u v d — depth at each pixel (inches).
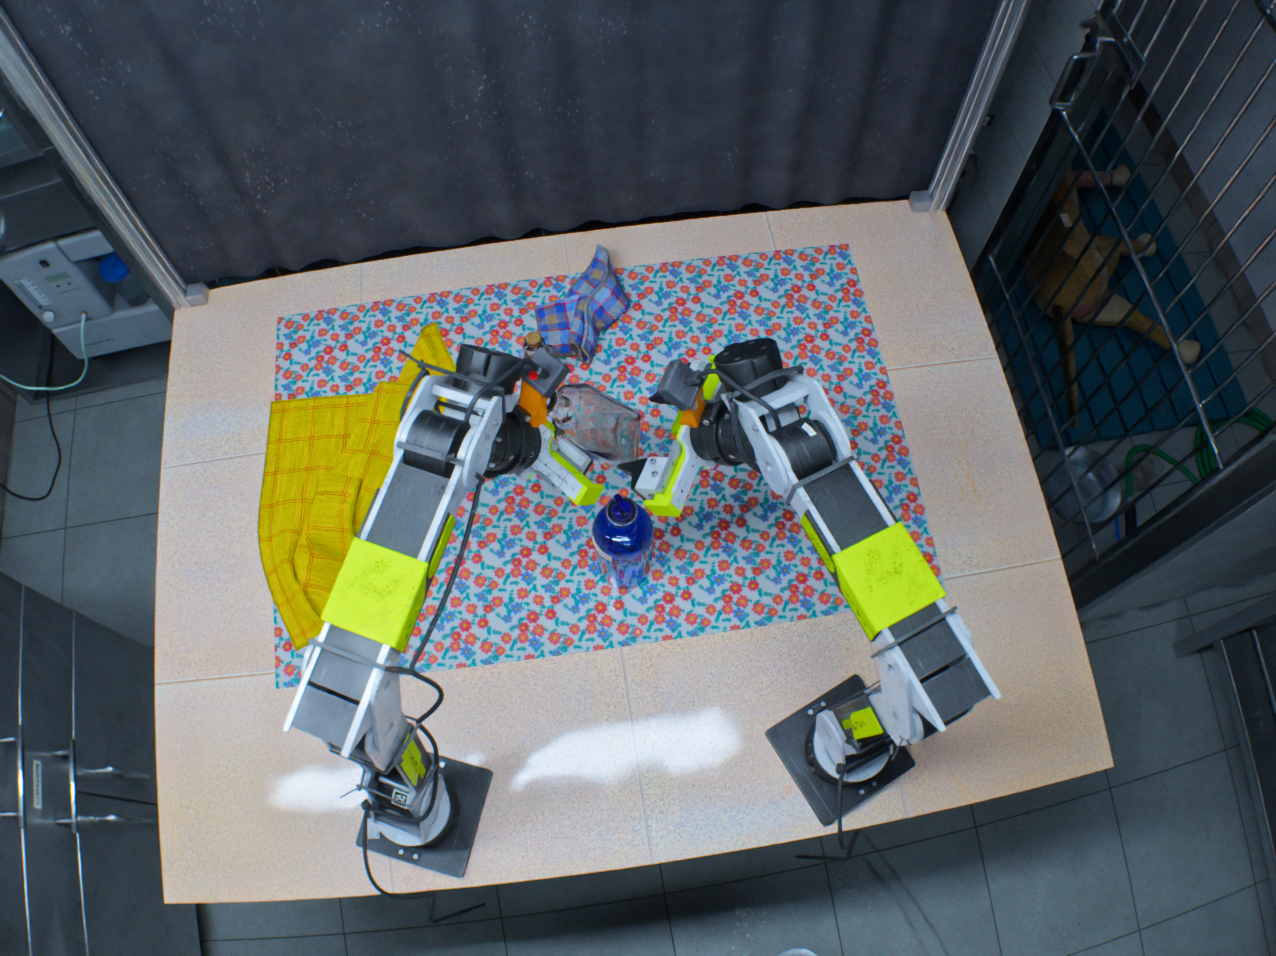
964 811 71.16
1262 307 86.69
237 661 46.67
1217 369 85.16
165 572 48.53
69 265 70.79
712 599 48.11
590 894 68.97
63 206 60.38
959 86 49.55
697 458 37.03
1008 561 48.86
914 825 70.83
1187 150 93.97
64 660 53.75
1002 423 52.08
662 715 45.83
